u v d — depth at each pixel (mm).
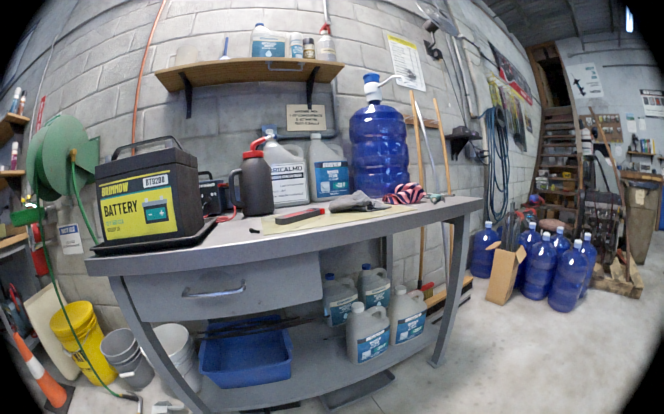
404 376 720
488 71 1612
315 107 960
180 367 543
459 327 961
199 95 745
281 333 737
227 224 511
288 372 587
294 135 925
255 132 877
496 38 1800
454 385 580
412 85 1173
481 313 1016
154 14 505
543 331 615
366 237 429
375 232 436
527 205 1682
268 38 698
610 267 522
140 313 285
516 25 1872
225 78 732
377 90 831
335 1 907
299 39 761
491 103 1548
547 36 1688
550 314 698
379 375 754
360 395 649
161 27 559
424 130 1161
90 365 261
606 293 443
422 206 552
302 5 842
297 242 375
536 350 528
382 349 696
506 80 1820
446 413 449
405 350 705
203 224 481
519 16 1640
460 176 1437
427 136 1162
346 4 937
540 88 2676
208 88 756
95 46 356
